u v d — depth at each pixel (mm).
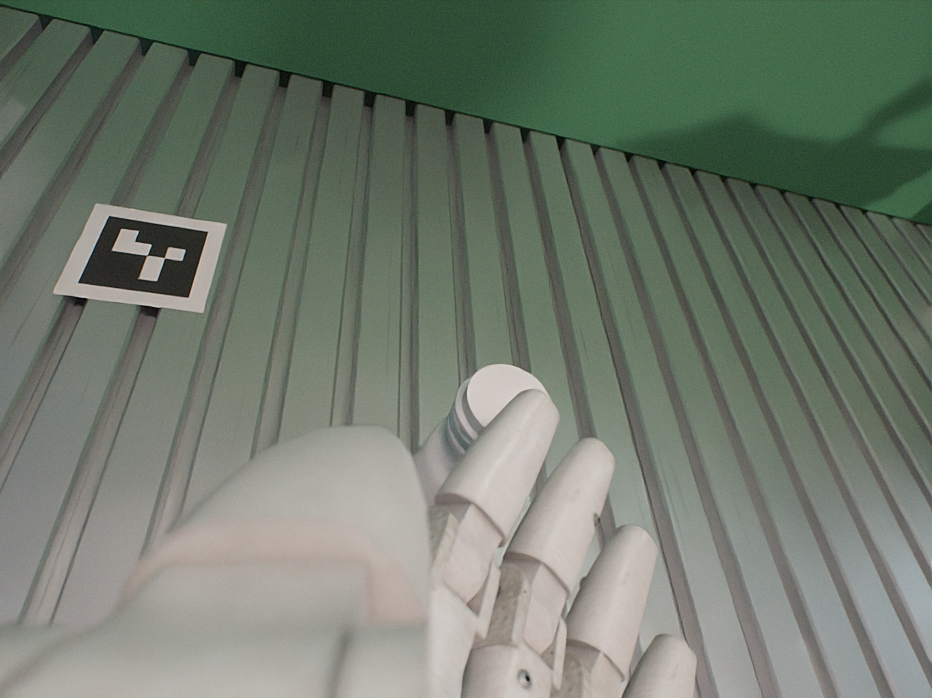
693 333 399
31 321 266
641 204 468
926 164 535
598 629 108
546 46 437
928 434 397
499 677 87
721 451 332
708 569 283
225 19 413
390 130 435
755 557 295
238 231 346
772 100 479
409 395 312
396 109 454
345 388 304
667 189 493
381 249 356
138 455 243
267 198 356
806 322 431
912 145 518
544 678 91
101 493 230
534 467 104
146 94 384
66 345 264
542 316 359
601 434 316
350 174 391
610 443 314
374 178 395
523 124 487
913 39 443
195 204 353
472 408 135
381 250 355
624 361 356
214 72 419
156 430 251
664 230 454
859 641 291
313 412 277
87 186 323
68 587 208
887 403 399
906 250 547
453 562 88
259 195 373
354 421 280
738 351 401
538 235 407
